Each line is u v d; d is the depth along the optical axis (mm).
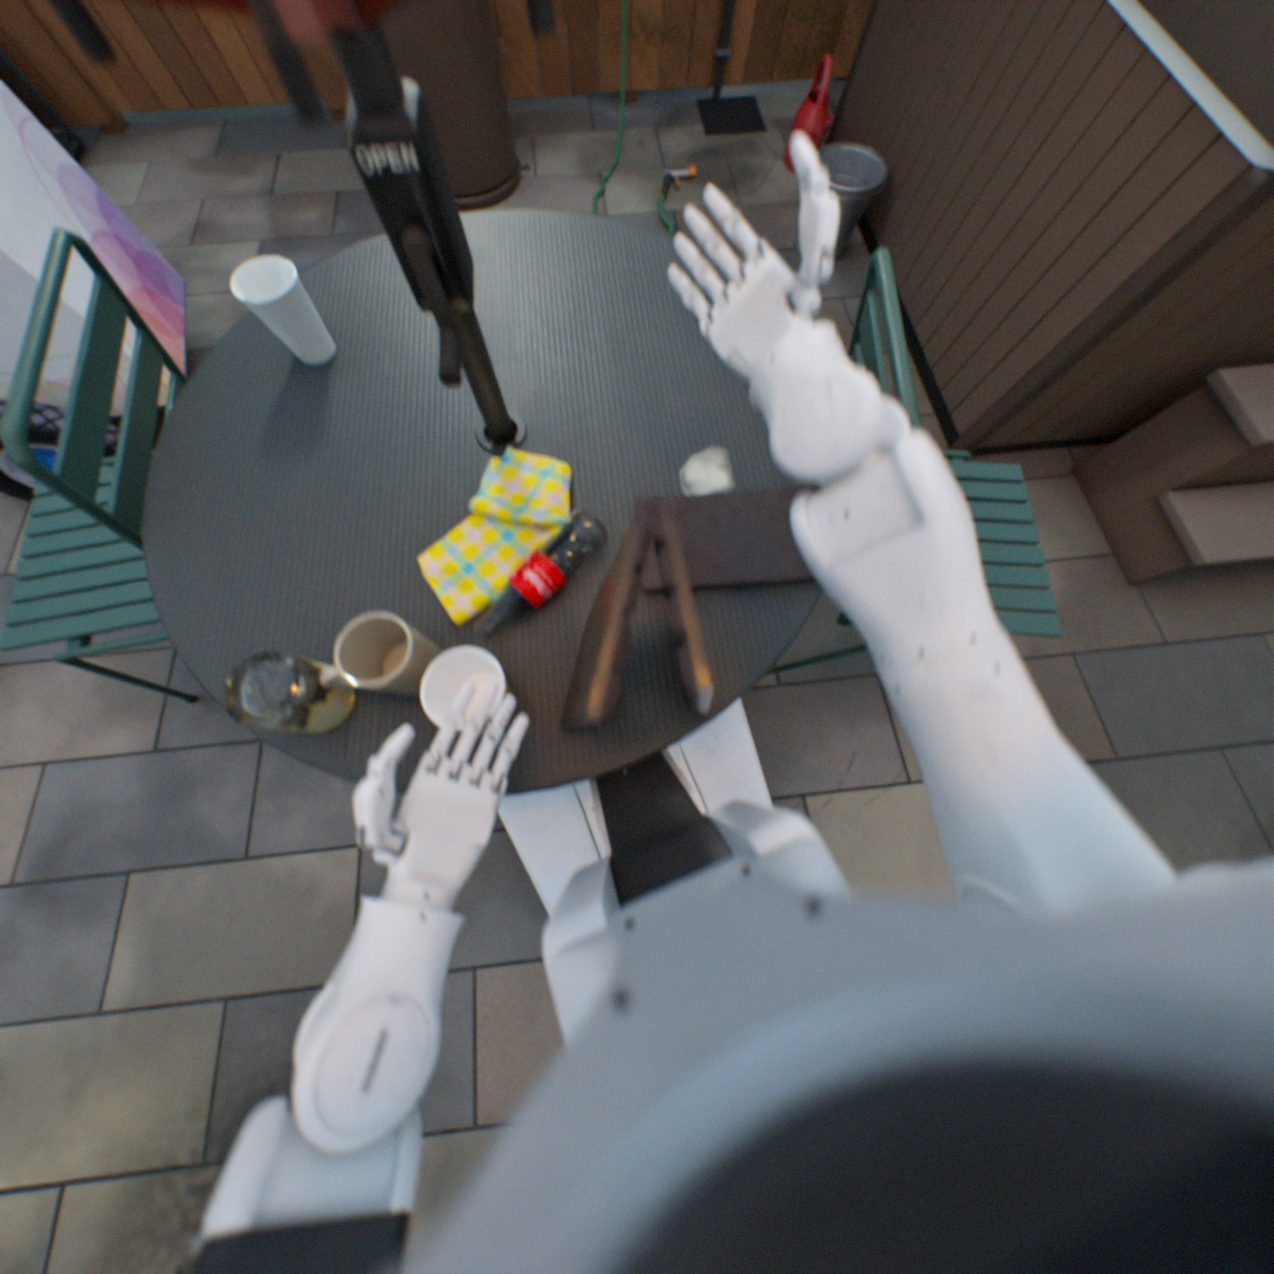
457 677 514
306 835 1141
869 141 1722
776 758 1197
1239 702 1240
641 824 483
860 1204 62
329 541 600
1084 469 1439
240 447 649
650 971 163
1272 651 1288
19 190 978
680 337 713
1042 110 1103
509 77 2016
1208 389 1135
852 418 289
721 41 1958
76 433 554
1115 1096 62
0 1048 1006
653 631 559
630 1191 80
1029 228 1163
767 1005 107
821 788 1173
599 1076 108
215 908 1091
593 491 624
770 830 295
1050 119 1087
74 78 1888
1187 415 1180
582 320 725
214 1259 200
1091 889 241
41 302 528
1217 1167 52
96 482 576
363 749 516
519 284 751
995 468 947
